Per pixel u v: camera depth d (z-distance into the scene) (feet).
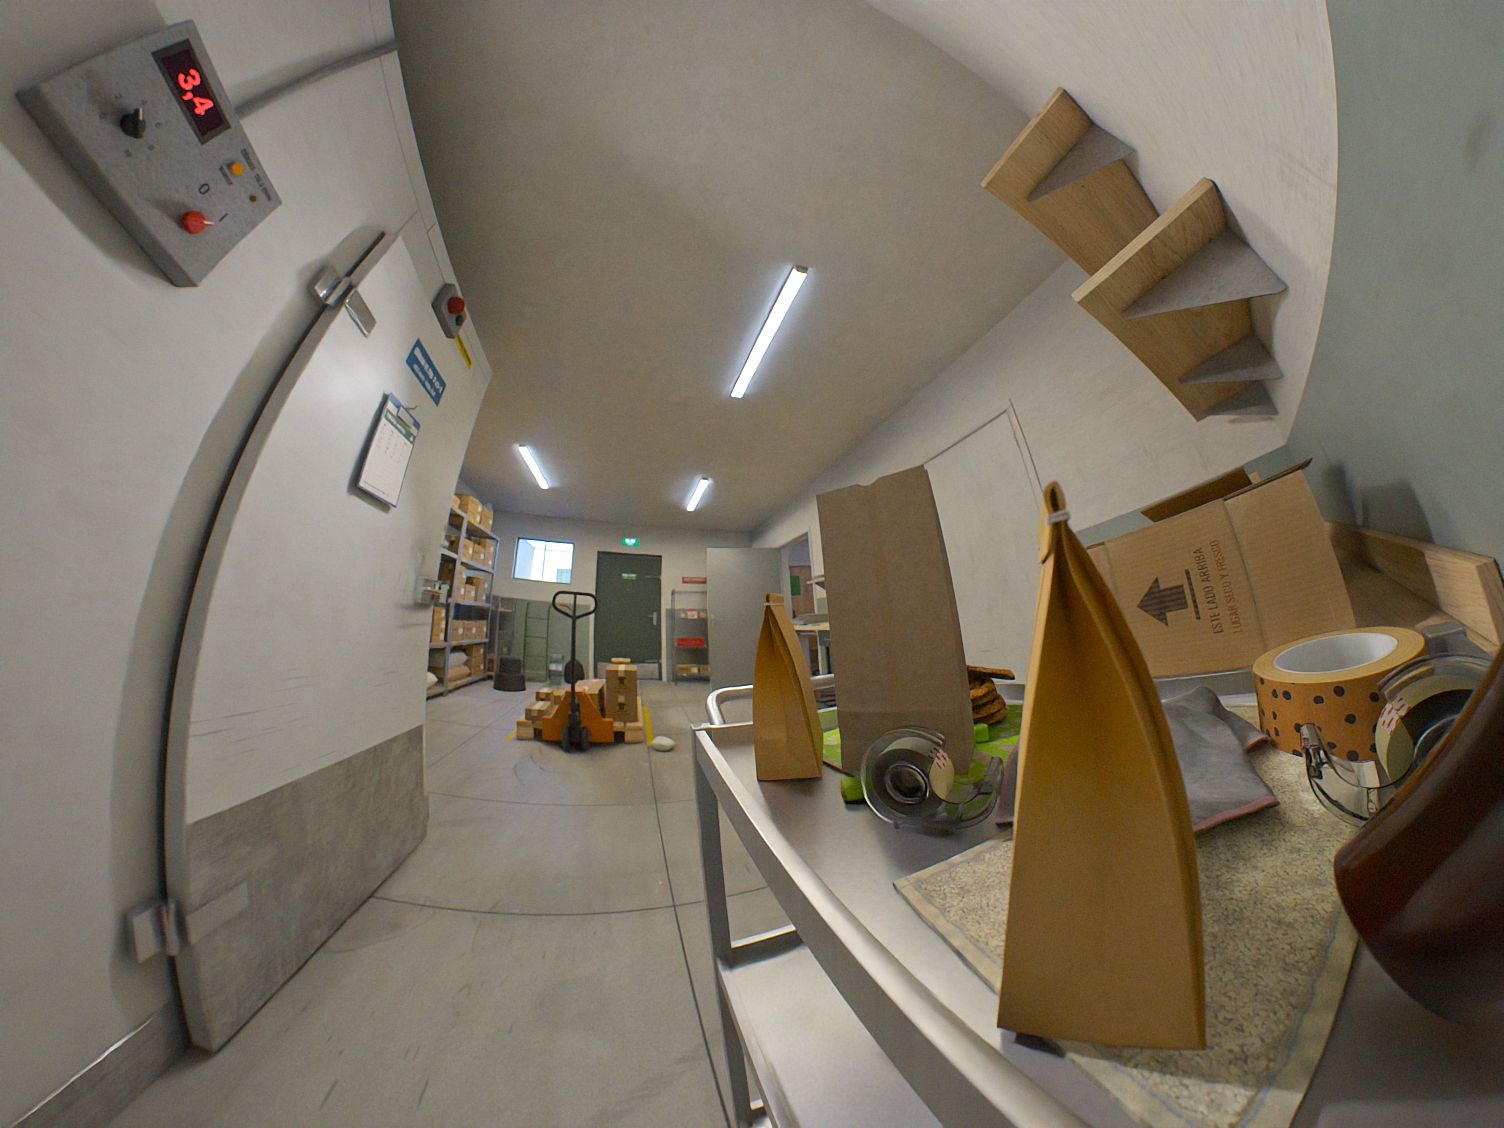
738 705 11.429
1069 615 0.299
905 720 0.852
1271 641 0.565
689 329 6.755
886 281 5.916
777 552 17.163
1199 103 0.435
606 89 2.809
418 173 2.279
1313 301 0.513
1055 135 1.527
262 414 1.197
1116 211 1.922
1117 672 0.214
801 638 16.250
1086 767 0.218
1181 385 2.111
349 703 1.681
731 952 0.714
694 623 18.065
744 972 0.648
